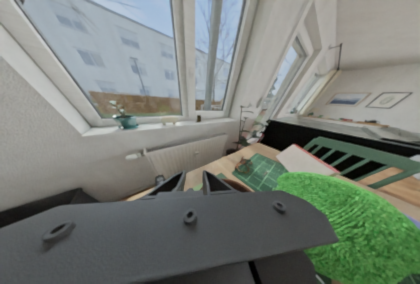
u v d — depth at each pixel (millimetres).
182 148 694
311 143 686
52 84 366
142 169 734
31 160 380
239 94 936
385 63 1853
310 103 2518
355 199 163
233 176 381
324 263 150
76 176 505
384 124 2008
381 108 2130
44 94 319
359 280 132
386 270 125
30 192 437
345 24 1089
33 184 426
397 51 1476
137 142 584
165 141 701
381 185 490
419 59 1634
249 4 574
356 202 162
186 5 435
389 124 2115
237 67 793
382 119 2160
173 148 641
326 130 738
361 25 1085
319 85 2387
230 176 380
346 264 136
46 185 455
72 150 433
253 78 840
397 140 535
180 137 762
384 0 829
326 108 2766
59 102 366
